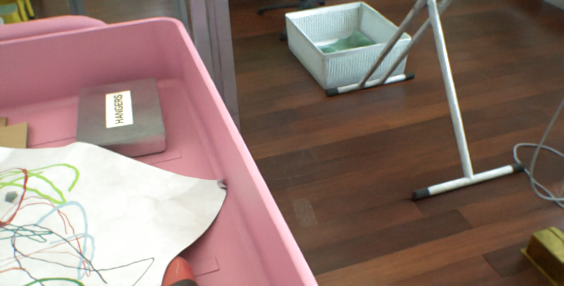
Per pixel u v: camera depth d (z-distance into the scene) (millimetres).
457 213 1418
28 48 482
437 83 1989
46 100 516
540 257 1242
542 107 1831
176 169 431
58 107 516
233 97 636
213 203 395
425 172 1563
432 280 1239
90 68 512
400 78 1993
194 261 350
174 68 537
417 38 1667
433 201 1460
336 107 1873
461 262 1280
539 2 2605
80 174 402
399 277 1249
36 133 480
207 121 441
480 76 2022
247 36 2387
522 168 1537
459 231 1364
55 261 345
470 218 1401
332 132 1747
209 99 400
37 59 490
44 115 505
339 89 1931
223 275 339
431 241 1339
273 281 318
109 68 518
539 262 1249
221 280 336
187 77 508
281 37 2328
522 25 2391
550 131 1713
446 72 1485
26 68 492
